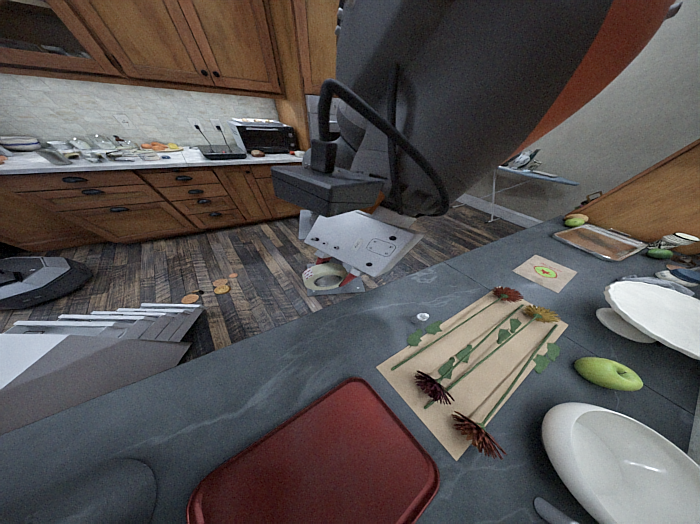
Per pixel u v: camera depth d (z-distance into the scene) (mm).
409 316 480
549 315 455
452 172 121
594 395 374
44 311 1152
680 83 1363
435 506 253
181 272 1479
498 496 264
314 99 1276
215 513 232
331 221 188
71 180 1099
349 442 290
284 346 398
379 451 286
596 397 371
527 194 2397
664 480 266
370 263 177
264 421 305
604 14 74
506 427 324
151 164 1196
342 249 190
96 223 1370
